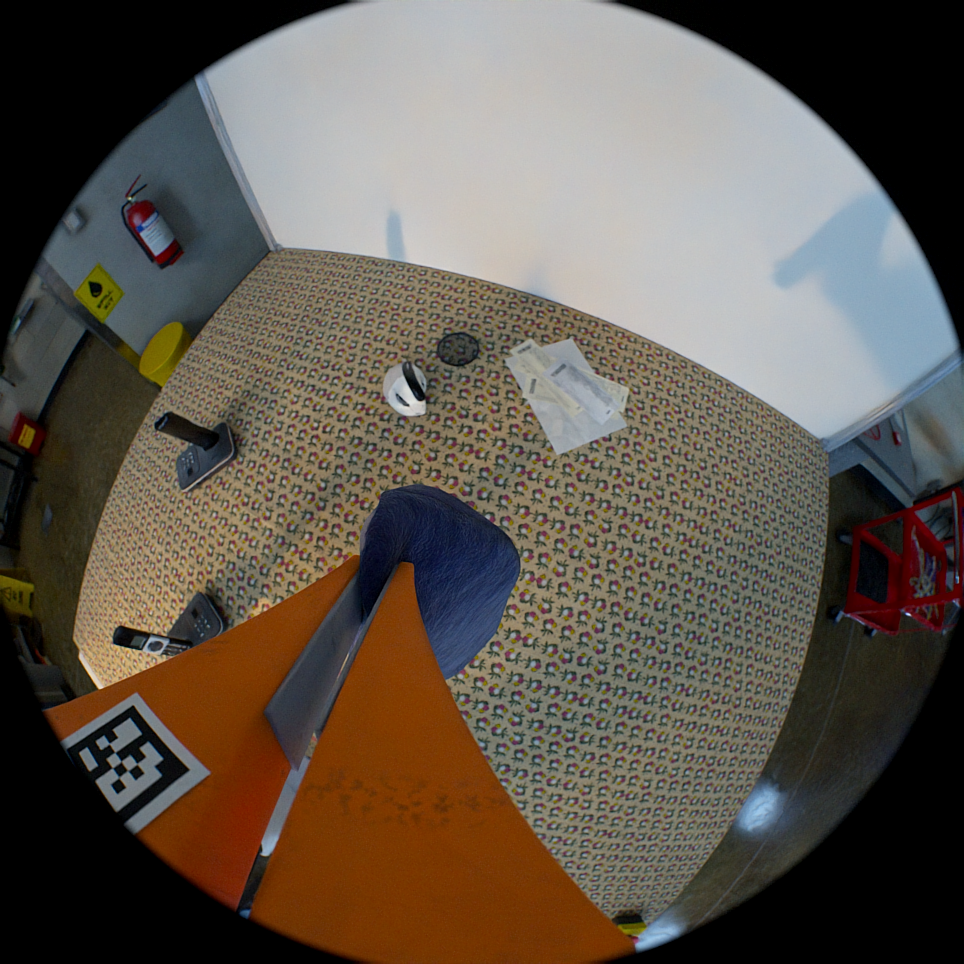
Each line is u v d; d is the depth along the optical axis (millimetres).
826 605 1152
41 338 1188
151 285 1051
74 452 1405
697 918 562
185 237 1088
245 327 696
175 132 599
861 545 1066
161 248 908
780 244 330
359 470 584
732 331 538
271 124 387
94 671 421
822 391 505
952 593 385
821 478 583
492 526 119
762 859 676
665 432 608
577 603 520
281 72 259
